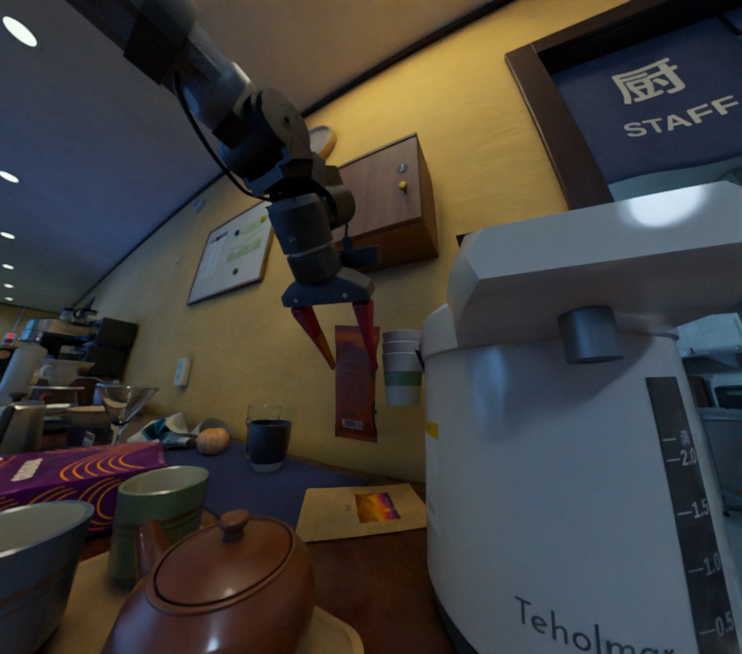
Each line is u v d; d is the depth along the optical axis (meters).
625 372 0.099
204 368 0.808
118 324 1.250
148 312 1.332
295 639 0.088
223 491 0.297
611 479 0.088
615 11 0.459
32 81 0.815
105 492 0.189
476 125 0.565
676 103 0.411
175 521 0.153
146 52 0.111
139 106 0.974
